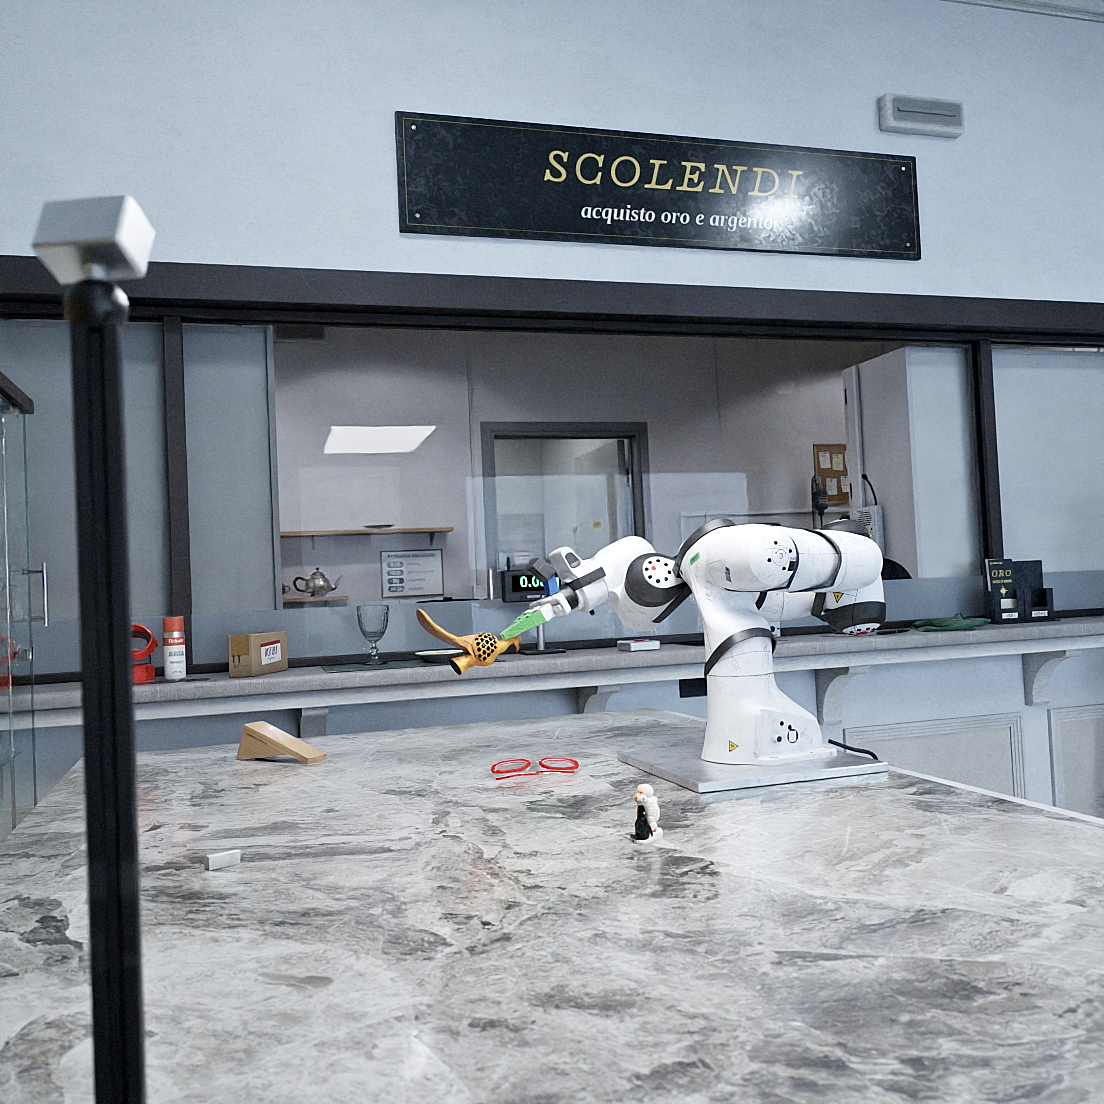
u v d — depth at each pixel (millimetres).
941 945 852
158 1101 646
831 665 2929
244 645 2516
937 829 1230
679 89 3106
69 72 2618
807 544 1709
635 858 1162
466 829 1340
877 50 3314
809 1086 627
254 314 2781
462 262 2890
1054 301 3459
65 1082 678
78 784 1813
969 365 3517
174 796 1660
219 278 2691
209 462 2807
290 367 5697
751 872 1086
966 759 3290
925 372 3508
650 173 3042
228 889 1112
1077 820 1242
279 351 5684
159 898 1090
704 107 3128
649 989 788
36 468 2684
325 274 2770
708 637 1690
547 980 815
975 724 3295
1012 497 3588
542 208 2941
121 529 452
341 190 2802
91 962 441
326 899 1059
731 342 6478
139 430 2760
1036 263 3457
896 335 3357
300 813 1485
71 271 462
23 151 2580
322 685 2497
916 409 3491
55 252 451
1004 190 3432
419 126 2849
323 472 5723
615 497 6472
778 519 6518
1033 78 3487
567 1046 697
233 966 878
